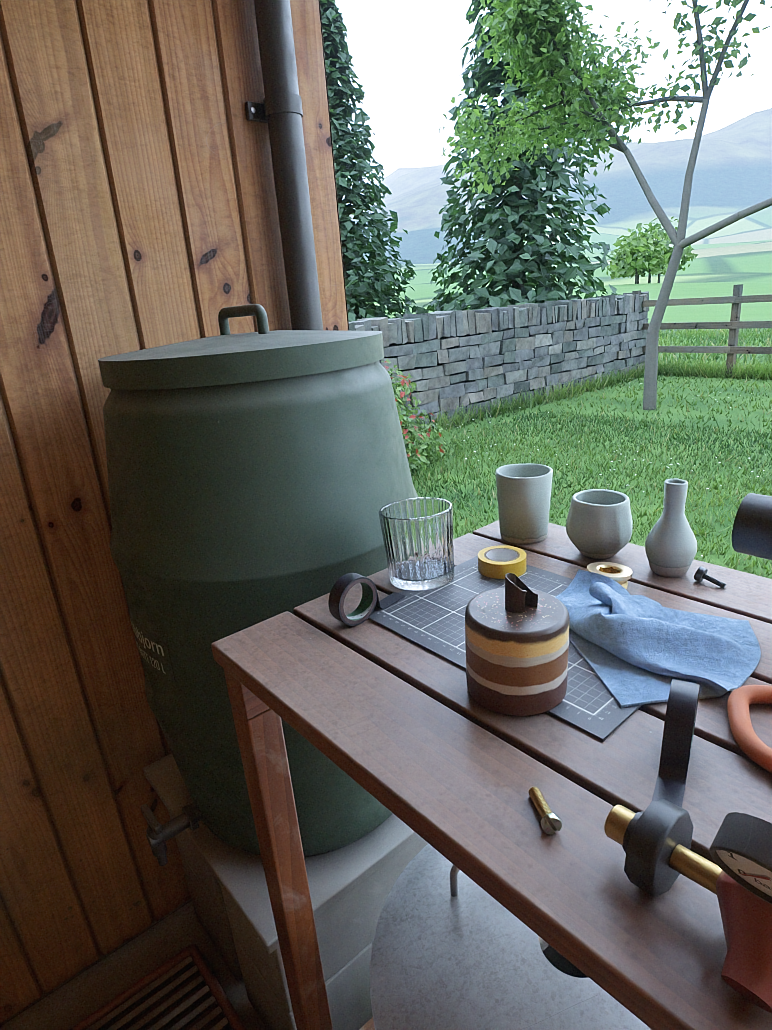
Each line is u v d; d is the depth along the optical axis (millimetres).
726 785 404
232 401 729
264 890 931
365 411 812
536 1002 612
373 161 15322
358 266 16092
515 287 14849
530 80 6149
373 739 478
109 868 1234
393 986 663
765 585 660
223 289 1144
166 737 967
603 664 539
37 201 926
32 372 966
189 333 1119
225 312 911
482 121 6327
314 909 896
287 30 1040
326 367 763
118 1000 1131
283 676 571
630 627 533
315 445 762
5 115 872
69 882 1183
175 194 1052
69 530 1053
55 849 1151
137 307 1051
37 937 1162
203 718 859
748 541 564
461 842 380
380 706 517
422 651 593
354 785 930
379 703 521
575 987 620
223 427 730
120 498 820
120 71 956
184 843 1198
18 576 1014
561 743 456
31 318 950
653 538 694
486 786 422
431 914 730
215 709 844
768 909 271
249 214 1146
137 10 952
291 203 1123
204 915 1256
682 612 608
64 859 1172
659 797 399
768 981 264
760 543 556
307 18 1137
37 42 877
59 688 1096
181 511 759
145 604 838
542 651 468
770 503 557
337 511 789
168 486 758
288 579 772
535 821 390
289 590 781
